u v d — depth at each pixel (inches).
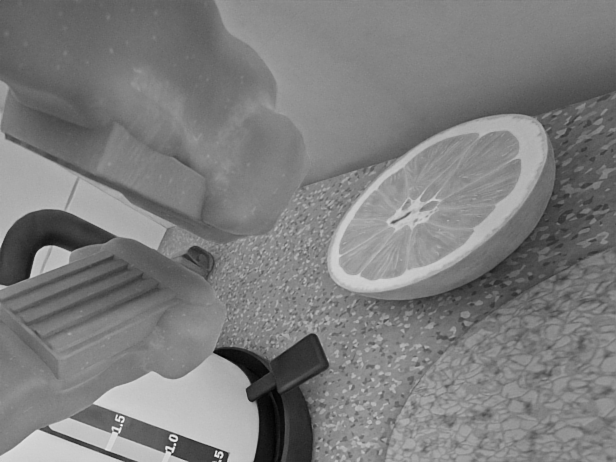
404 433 7.25
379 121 10.06
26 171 18.92
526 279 6.65
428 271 6.57
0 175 18.74
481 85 8.14
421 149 7.41
